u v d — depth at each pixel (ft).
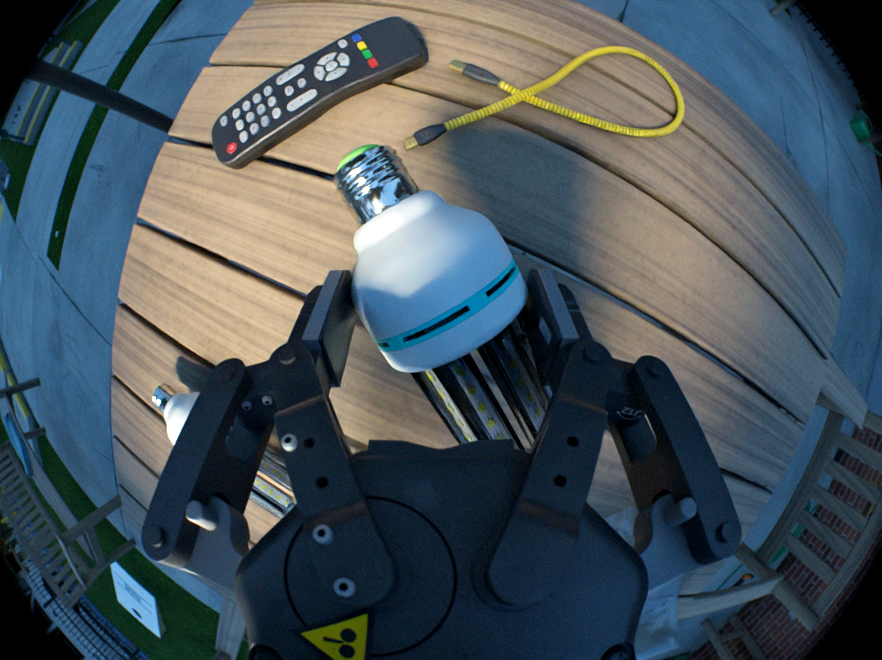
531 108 0.737
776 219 0.712
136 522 1.056
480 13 0.690
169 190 0.813
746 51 2.265
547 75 0.716
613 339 0.812
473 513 0.186
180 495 0.175
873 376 2.695
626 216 0.764
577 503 0.168
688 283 0.776
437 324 0.358
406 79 0.743
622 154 0.739
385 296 0.321
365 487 0.198
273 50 0.731
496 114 0.771
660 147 0.724
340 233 0.811
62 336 3.632
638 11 2.448
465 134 0.759
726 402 0.815
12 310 3.826
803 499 1.494
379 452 0.220
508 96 0.735
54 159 3.118
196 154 0.793
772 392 0.799
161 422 0.936
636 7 2.435
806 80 2.022
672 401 0.232
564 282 0.799
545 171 0.762
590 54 0.672
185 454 0.199
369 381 0.860
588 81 0.710
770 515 3.378
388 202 0.334
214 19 2.705
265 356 0.868
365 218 0.346
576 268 0.795
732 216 0.733
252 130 0.694
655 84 0.689
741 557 1.893
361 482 0.200
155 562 4.260
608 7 2.495
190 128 0.779
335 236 0.813
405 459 0.213
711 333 0.790
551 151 0.753
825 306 0.728
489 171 0.771
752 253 0.742
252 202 0.809
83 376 3.684
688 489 0.179
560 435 0.201
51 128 2.980
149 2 2.462
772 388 0.797
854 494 2.230
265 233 0.820
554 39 0.692
